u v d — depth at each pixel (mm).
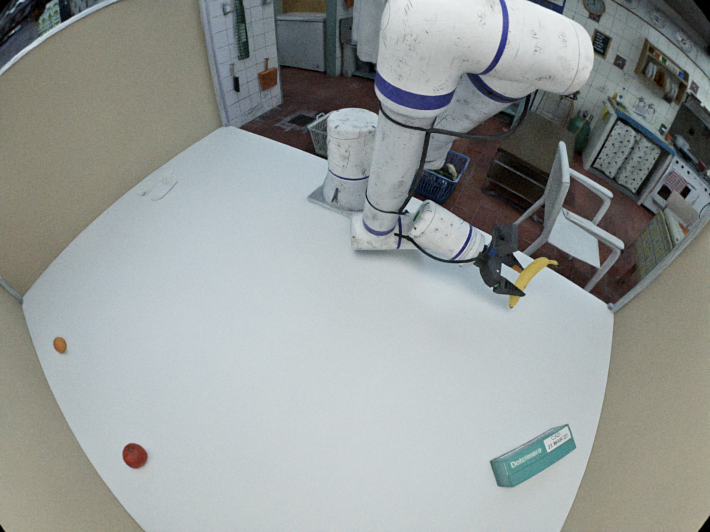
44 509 187
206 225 943
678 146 1848
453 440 595
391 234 760
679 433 273
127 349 676
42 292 747
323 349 720
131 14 620
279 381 668
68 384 585
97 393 590
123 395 601
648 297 615
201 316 753
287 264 862
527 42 234
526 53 245
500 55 254
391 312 785
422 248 775
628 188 2557
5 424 253
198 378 655
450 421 622
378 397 656
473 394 658
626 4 1292
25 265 707
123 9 577
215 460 546
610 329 754
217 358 689
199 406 615
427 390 666
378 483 541
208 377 659
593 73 2253
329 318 769
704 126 1467
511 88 325
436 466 561
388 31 269
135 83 828
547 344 732
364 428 613
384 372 691
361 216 766
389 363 705
